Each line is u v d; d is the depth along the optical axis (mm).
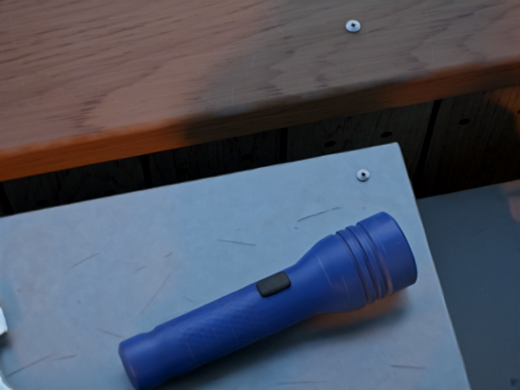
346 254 654
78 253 701
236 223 709
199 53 736
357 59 734
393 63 733
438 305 688
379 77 729
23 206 811
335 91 726
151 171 804
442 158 880
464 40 741
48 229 707
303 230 708
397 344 678
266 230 708
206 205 714
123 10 749
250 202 715
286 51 736
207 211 713
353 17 747
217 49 737
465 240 792
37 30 742
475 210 801
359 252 655
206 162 809
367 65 733
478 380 752
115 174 798
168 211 713
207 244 704
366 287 657
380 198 717
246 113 724
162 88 725
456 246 790
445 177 911
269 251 702
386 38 741
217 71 730
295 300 655
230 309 652
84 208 713
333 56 735
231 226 709
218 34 741
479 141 868
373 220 667
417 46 739
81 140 712
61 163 730
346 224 710
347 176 723
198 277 695
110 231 707
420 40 740
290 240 705
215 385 668
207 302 688
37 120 715
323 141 819
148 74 729
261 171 724
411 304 689
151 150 739
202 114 718
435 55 736
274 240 705
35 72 729
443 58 735
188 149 788
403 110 804
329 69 731
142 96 723
